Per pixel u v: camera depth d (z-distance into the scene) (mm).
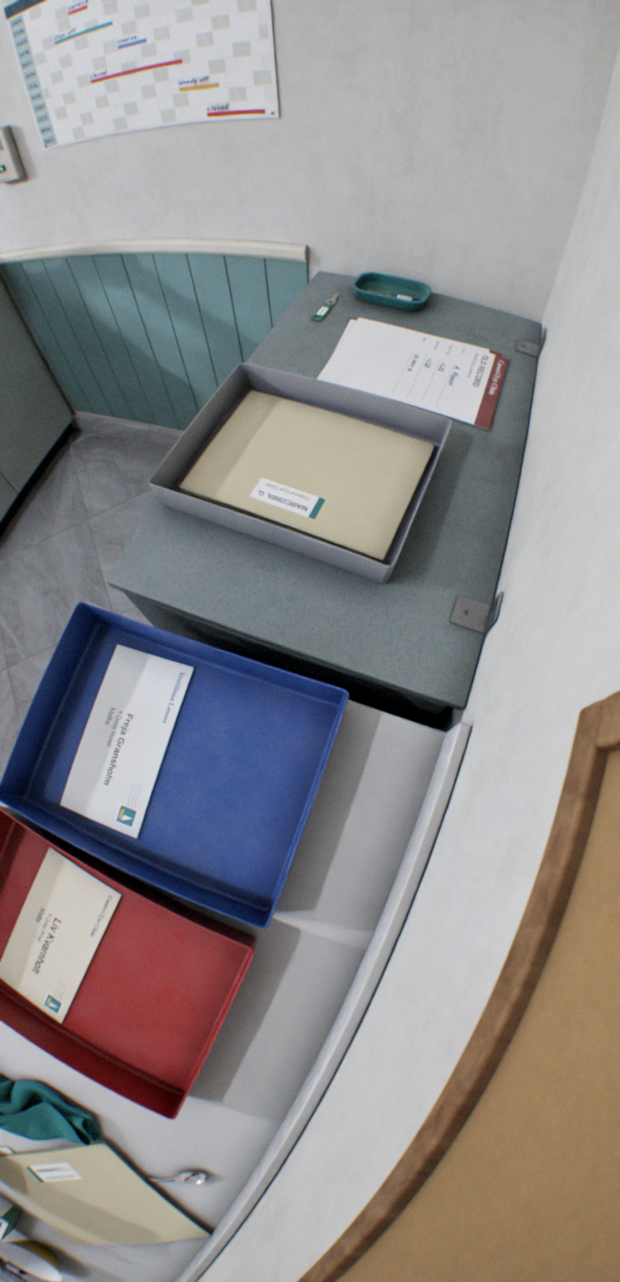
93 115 643
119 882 455
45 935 464
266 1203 251
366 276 899
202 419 705
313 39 451
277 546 667
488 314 878
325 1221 142
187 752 560
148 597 644
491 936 226
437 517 680
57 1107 359
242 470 700
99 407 1781
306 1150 278
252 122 654
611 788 155
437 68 463
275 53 491
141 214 927
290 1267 109
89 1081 386
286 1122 355
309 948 473
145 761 553
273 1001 447
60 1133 330
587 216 527
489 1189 70
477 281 878
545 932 143
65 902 483
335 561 634
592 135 478
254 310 1150
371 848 517
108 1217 257
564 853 156
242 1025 433
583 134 484
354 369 798
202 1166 335
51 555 1720
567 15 268
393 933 420
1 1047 392
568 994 114
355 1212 130
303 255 941
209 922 460
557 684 294
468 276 875
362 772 552
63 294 1237
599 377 371
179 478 710
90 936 467
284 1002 446
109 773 547
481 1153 89
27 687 1522
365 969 424
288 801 537
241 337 1254
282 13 399
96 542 1734
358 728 572
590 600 280
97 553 1715
